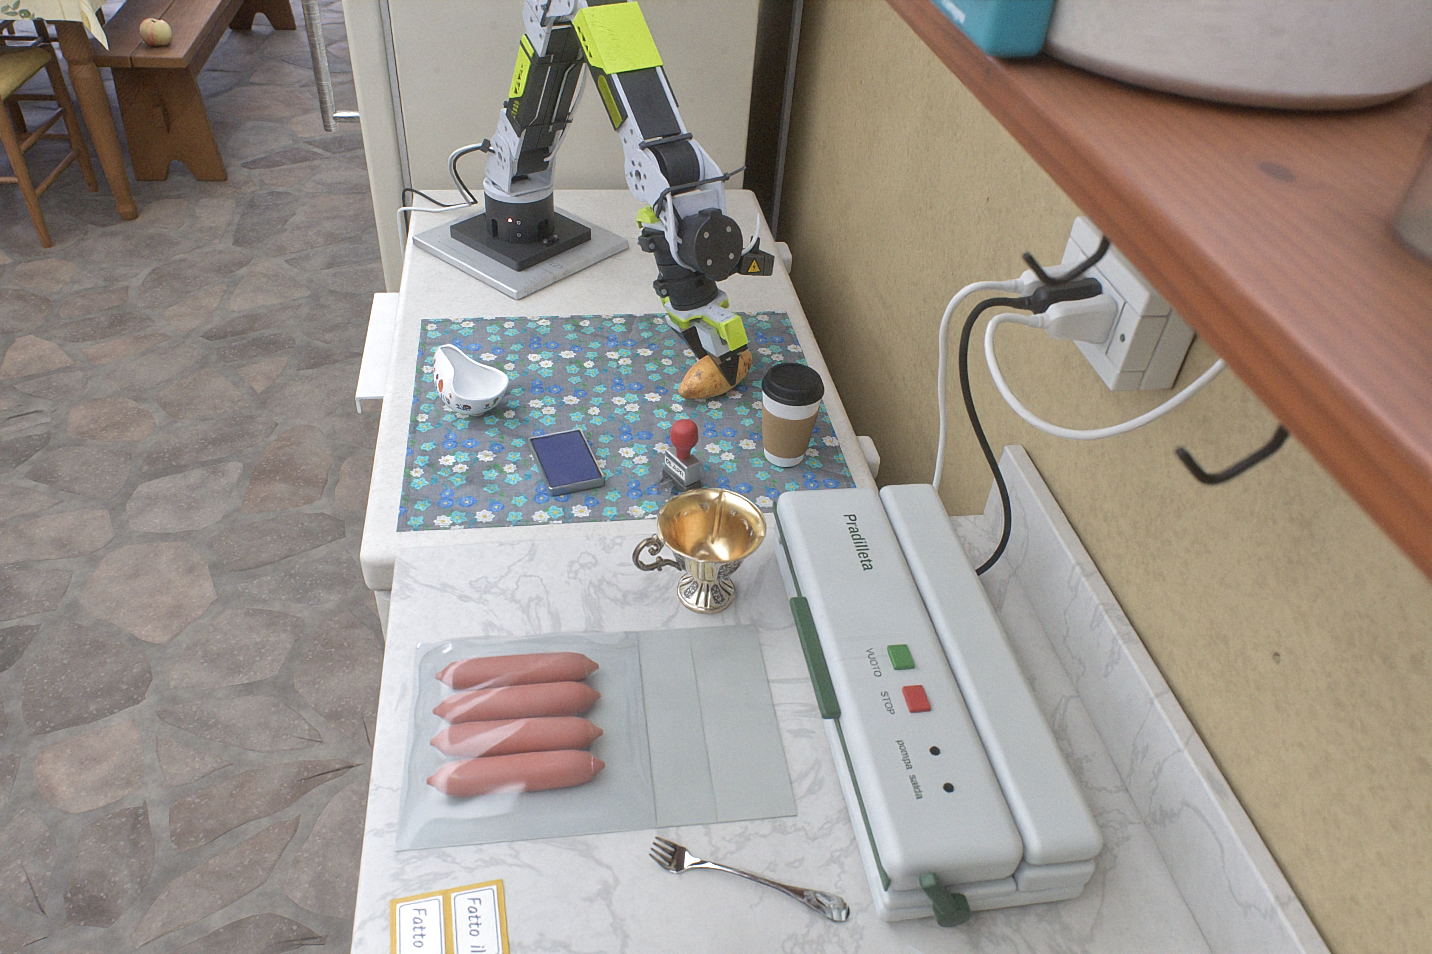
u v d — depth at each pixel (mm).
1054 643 915
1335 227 351
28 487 2249
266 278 2982
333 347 2742
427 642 873
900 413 1352
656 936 694
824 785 794
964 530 1032
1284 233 344
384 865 719
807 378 1083
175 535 2170
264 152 3631
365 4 1452
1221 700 727
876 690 770
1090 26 434
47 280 2890
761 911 713
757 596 942
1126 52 428
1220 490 716
